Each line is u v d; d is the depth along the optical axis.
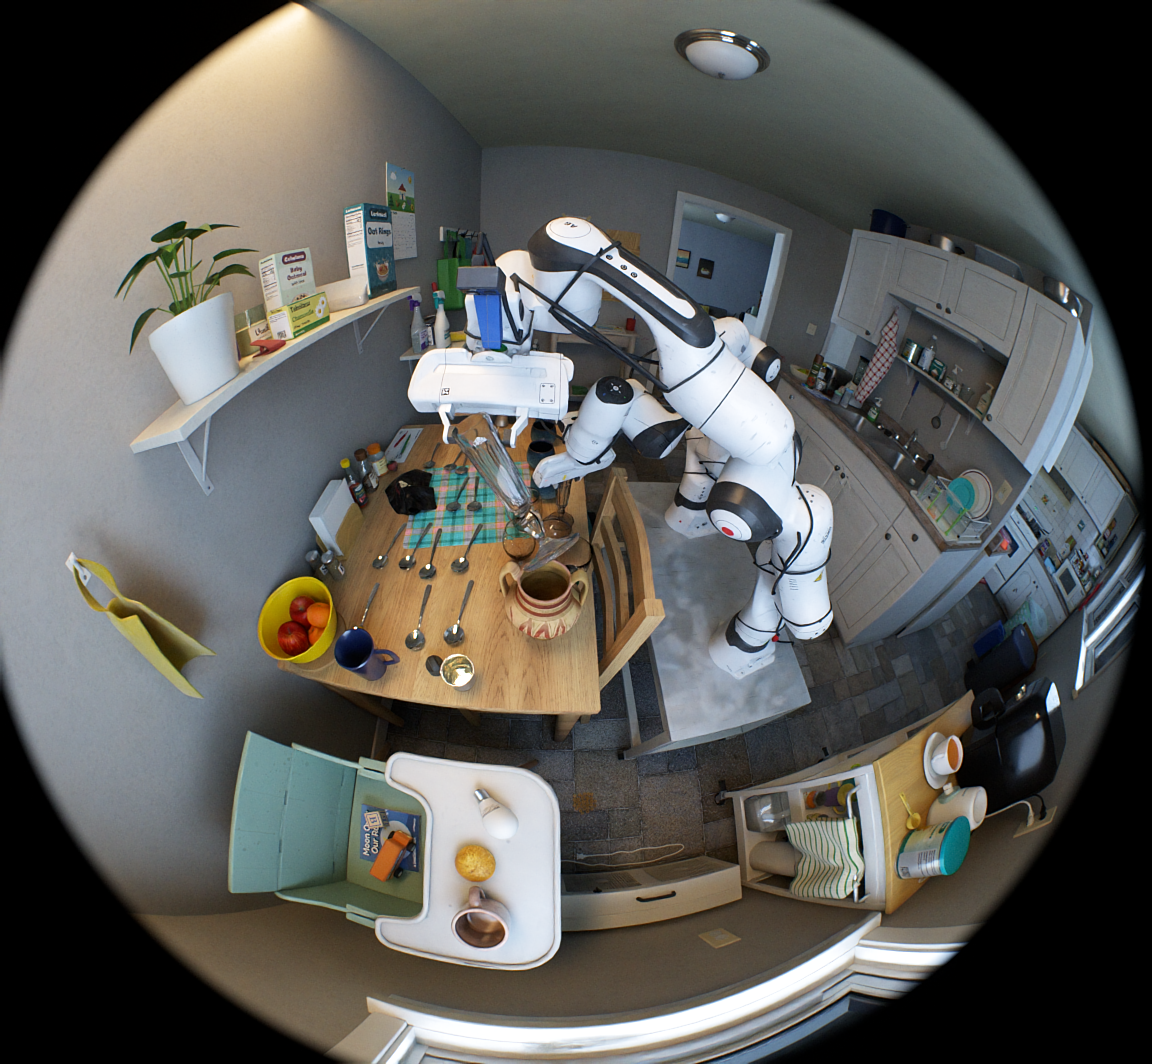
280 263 0.376
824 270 1.950
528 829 0.430
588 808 0.946
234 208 0.224
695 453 1.006
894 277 0.898
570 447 0.672
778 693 0.740
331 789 0.465
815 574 0.473
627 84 0.560
